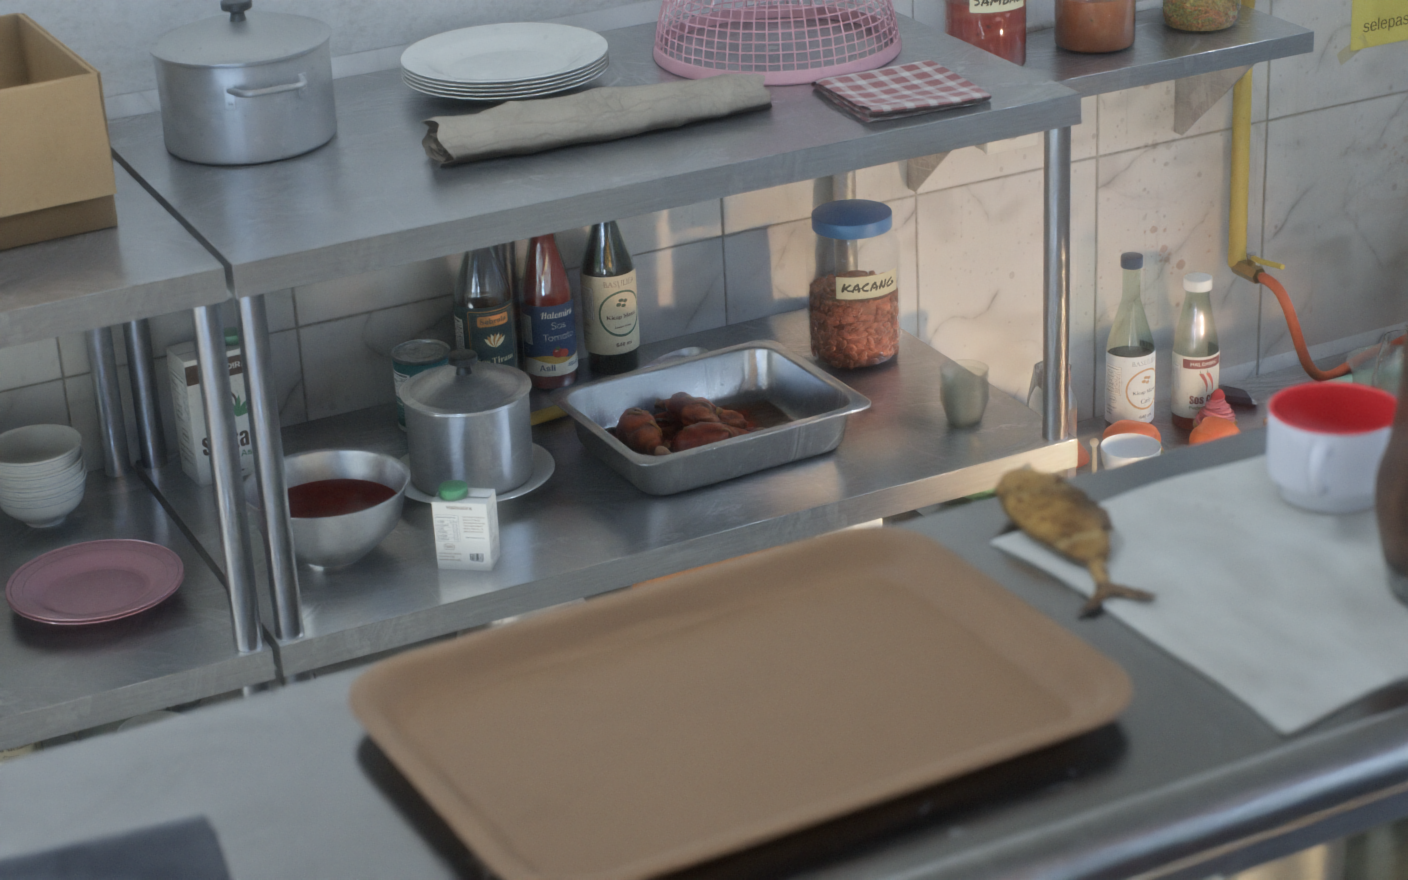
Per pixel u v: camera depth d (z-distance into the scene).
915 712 1.638
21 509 3.248
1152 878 1.518
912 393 3.538
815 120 3.154
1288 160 4.143
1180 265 4.121
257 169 3.083
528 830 1.538
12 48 3.108
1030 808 1.540
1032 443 3.382
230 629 3.029
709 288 3.761
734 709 1.651
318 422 3.538
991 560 1.820
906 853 1.504
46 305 2.730
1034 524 1.820
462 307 3.494
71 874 1.494
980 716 1.630
